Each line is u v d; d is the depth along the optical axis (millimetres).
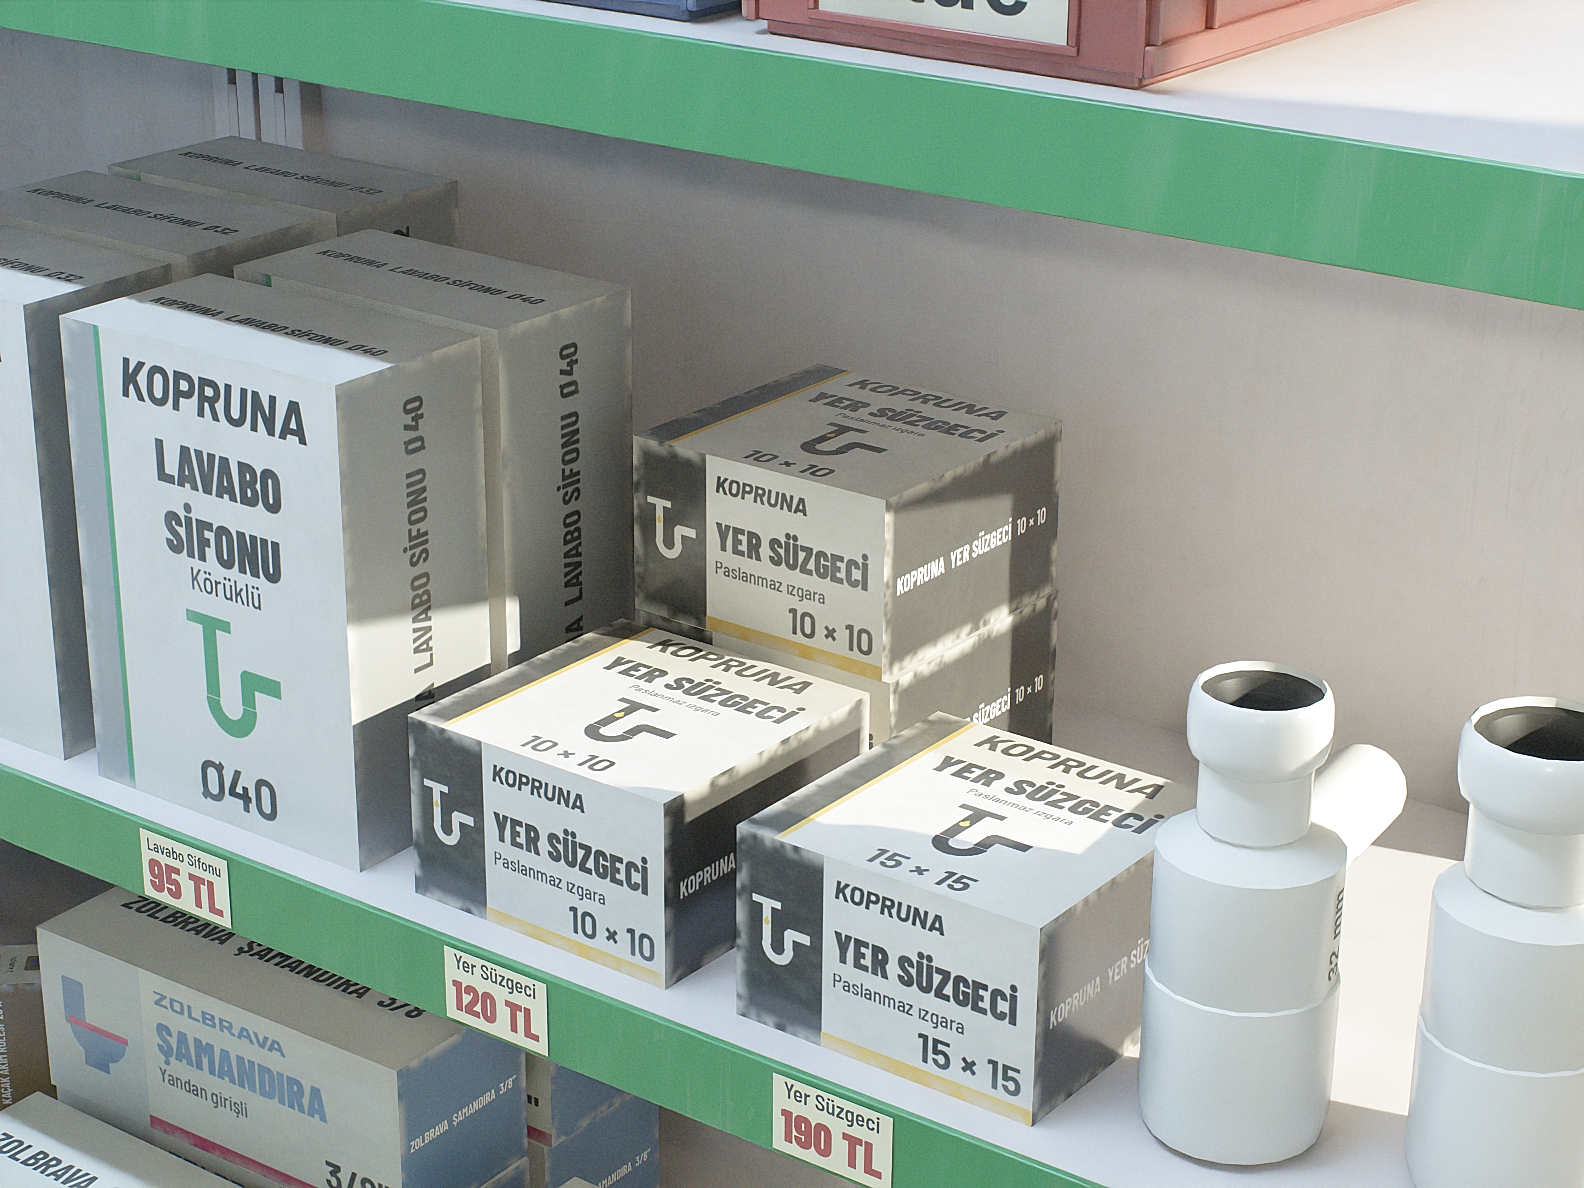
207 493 1153
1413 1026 1062
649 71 930
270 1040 1403
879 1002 1022
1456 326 1181
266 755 1179
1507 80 884
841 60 904
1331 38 942
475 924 1128
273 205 1351
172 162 1416
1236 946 939
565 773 1080
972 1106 1009
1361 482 1227
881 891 1006
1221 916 938
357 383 1102
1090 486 1308
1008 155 860
